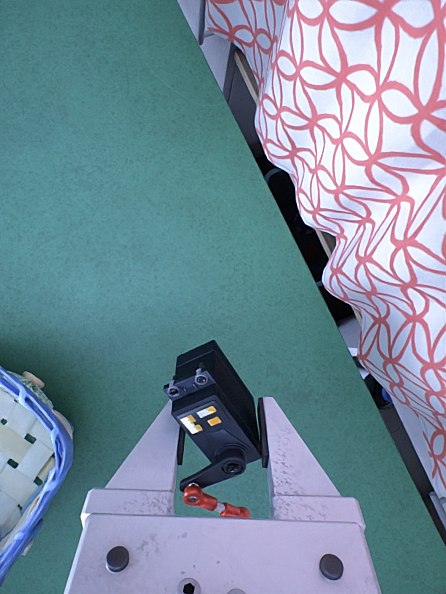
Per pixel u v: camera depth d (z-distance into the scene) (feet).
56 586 1.186
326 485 0.489
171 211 1.305
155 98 1.332
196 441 0.556
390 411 3.663
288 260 1.322
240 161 1.337
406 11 0.662
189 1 2.500
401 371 1.080
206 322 1.284
